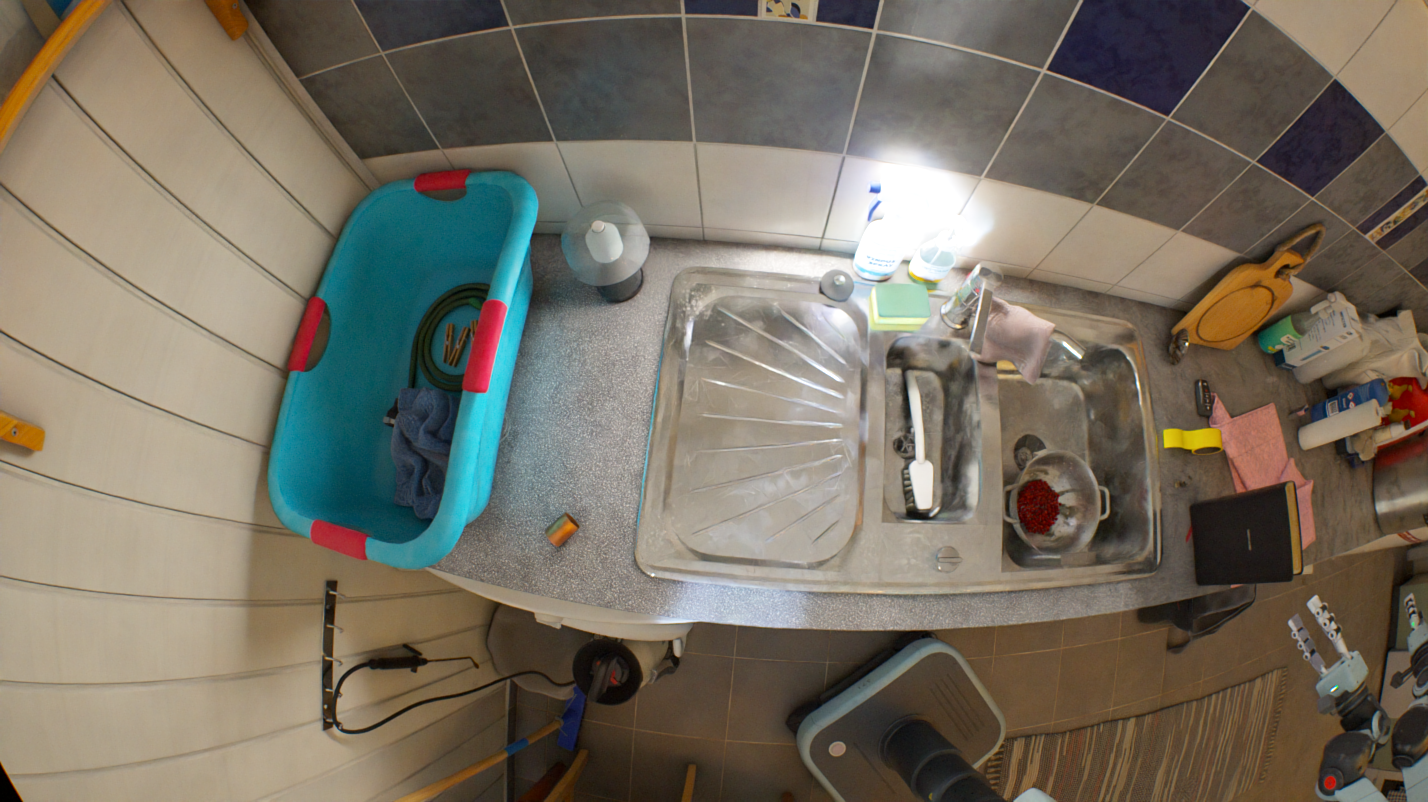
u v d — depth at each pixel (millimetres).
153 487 297
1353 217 392
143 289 279
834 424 738
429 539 473
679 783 1262
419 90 511
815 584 654
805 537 684
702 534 684
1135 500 725
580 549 668
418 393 715
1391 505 563
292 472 520
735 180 690
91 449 207
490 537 668
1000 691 1358
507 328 670
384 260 705
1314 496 667
